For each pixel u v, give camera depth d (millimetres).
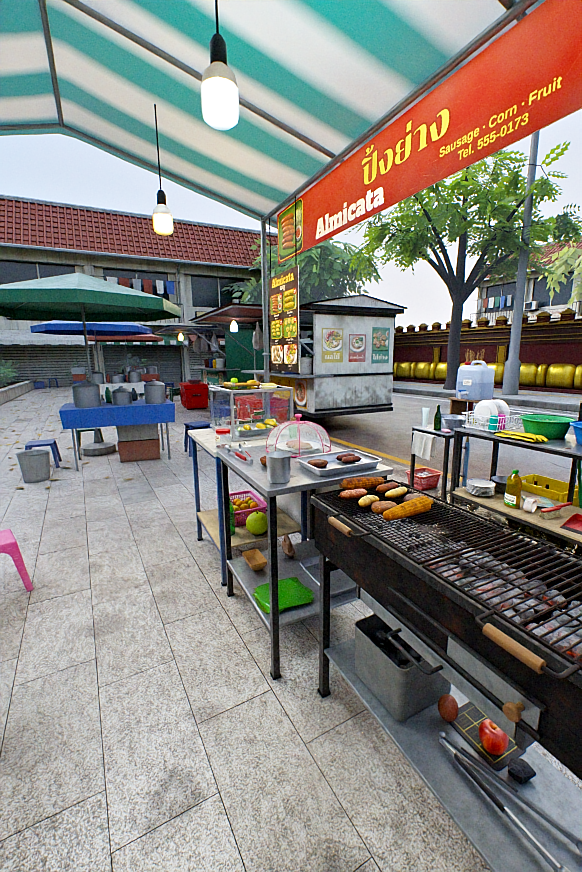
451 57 1199
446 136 1275
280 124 1677
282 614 1621
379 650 1176
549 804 929
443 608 867
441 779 988
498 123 1114
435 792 959
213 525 2483
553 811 914
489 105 1133
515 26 1044
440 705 1136
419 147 1381
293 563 2019
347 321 6187
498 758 1035
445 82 1258
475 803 934
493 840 861
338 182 1836
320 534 1361
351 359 6348
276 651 1540
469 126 1197
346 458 1683
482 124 1158
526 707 698
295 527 2443
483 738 1041
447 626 861
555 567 957
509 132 1088
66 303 5534
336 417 8123
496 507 2752
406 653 929
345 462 1682
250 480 1528
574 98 938
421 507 1163
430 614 906
